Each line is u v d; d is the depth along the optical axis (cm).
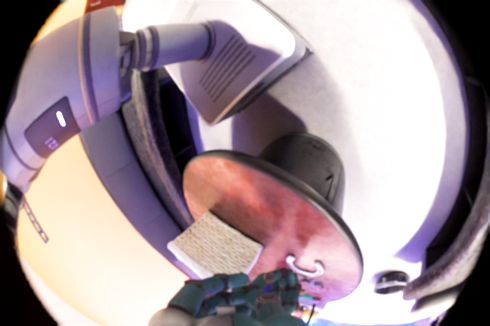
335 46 44.2
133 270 138.6
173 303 9.8
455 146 21.9
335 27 38.5
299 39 36.3
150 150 93.8
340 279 35.7
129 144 115.8
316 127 70.8
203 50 45.5
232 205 44.2
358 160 65.3
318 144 64.7
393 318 109.8
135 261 144.3
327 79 55.2
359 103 52.2
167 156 103.4
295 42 33.3
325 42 45.5
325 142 70.0
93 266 92.5
